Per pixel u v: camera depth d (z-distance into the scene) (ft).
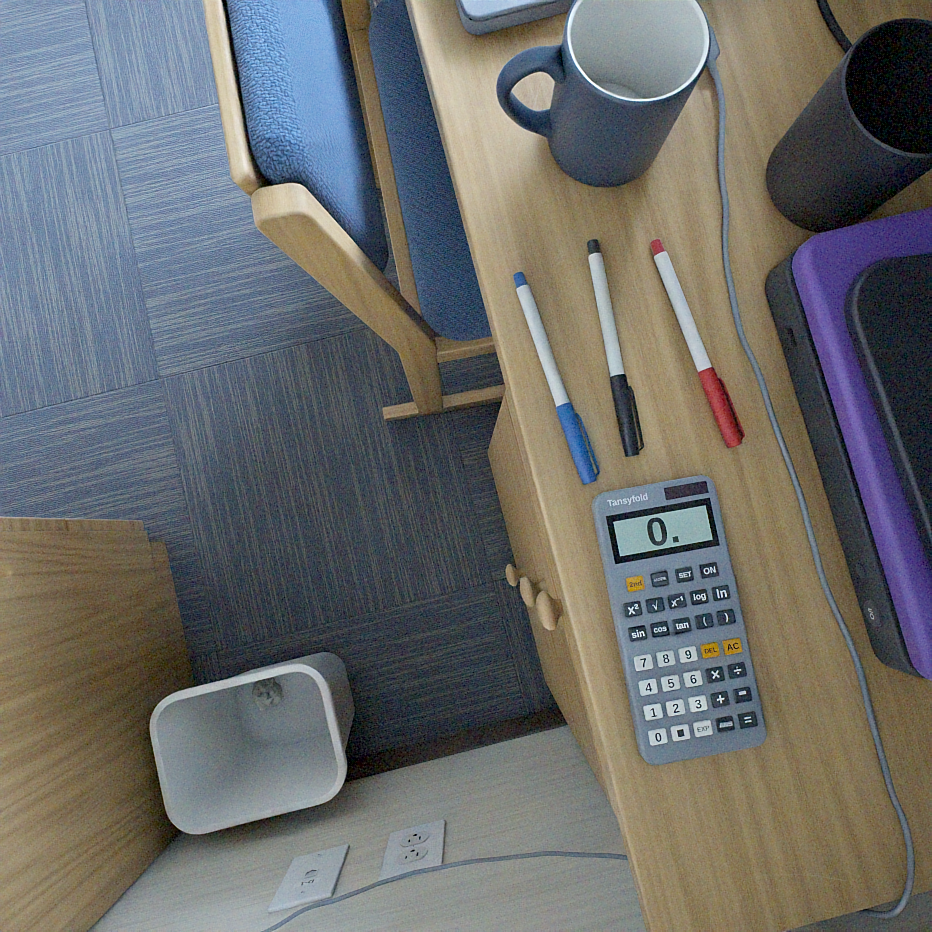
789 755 1.388
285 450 3.961
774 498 1.441
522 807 2.642
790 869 1.365
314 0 1.617
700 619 1.373
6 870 2.156
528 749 3.277
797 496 1.437
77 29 4.229
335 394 3.994
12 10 4.242
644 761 1.387
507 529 3.628
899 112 1.380
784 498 1.441
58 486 3.939
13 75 4.198
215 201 4.114
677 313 1.460
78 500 3.931
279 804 2.970
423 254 2.553
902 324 1.237
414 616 3.866
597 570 1.426
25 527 2.696
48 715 2.544
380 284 1.872
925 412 1.221
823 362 1.316
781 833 1.373
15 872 2.191
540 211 1.505
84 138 4.155
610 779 1.404
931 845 1.370
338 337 4.029
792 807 1.378
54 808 2.449
